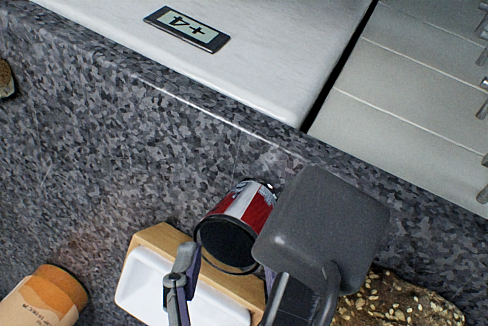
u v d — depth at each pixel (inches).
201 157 13.74
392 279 13.09
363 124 17.36
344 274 4.00
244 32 17.42
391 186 12.43
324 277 4.03
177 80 13.37
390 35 24.39
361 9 22.73
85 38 13.65
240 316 14.22
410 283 13.20
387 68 21.41
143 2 16.94
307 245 4.02
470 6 32.10
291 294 4.54
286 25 18.86
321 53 17.87
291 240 4.01
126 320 21.10
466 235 11.81
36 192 18.11
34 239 20.20
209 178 14.10
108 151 15.18
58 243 19.62
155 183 15.18
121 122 14.21
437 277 12.84
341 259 4.04
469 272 12.33
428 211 12.08
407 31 25.45
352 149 16.00
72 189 17.11
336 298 3.68
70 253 19.70
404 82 20.82
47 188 17.68
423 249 12.49
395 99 19.44
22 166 17.50
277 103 14.51
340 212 4.19
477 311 12.96
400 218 12.21
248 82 14.95
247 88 14.67
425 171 16.19
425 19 27.64
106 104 14.02
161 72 13.45
